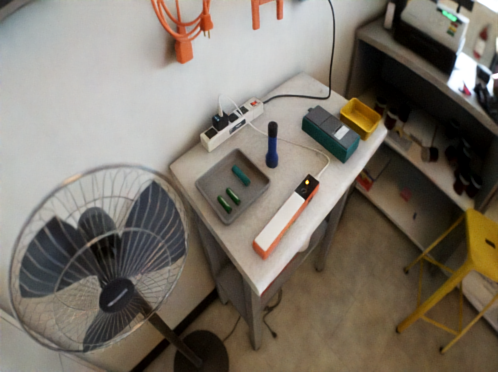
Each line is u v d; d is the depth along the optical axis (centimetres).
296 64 95.0
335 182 66.6
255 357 125.0
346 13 102.3
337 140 68.8
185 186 67.8
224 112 74.2
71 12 35.2
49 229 29.1
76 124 46.6
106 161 56.8
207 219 61.9
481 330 115.1
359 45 121.7
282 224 56.7
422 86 143.4
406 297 135.3
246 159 70.0
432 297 99.3
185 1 51.9
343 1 96.1
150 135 63.6
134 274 47.2
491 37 182.6
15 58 30.5
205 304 136.9
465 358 108.8
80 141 49.1
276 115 82.7
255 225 60.5
